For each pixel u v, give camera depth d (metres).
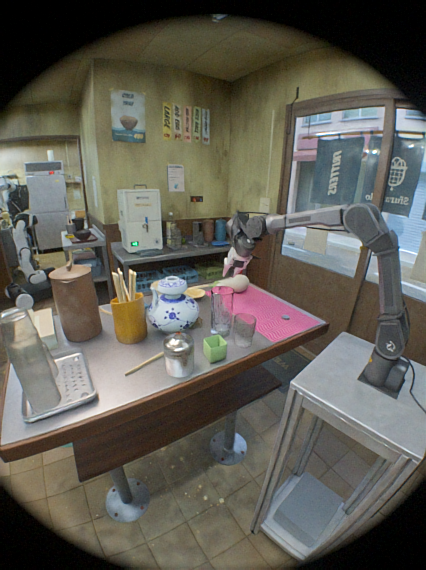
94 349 0.690
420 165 1.216
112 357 0.662
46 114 2.562
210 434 1.439
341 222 0.565
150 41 1.453
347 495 1.085
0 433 0.420
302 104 1.694
